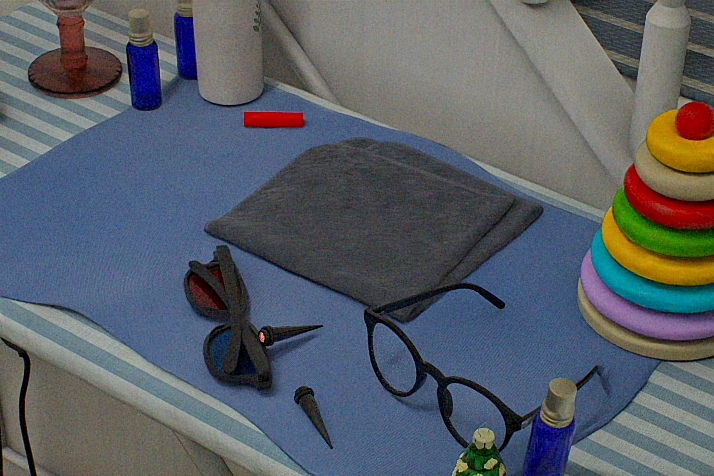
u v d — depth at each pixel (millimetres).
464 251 1162
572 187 1273
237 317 1080
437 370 998
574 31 1244
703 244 1044
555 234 1195
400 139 1294
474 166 1265
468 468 942
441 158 1274
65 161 1258
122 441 1855
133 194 1227
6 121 1307
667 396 1054
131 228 1192
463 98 1296
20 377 1923
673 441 1020
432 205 1208
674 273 1052
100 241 1178
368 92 1356
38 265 1153
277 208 1201
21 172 1246
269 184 1235
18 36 1418
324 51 1364
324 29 1351
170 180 1242
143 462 1850
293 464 999
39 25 1435
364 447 1010
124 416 1827
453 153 1280
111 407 1834
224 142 1287
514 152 1291
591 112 1223
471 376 1066
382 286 1121
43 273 1146
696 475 996
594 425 1029
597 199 1264
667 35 1160
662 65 1175
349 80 1363
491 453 936
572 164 1262
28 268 1150
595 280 1102
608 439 1021
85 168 1253
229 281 1111
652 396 1054
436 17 1273
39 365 1884
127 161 1262
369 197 1215
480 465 936
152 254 1165
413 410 1038
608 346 1092
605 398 1050
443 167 1256
